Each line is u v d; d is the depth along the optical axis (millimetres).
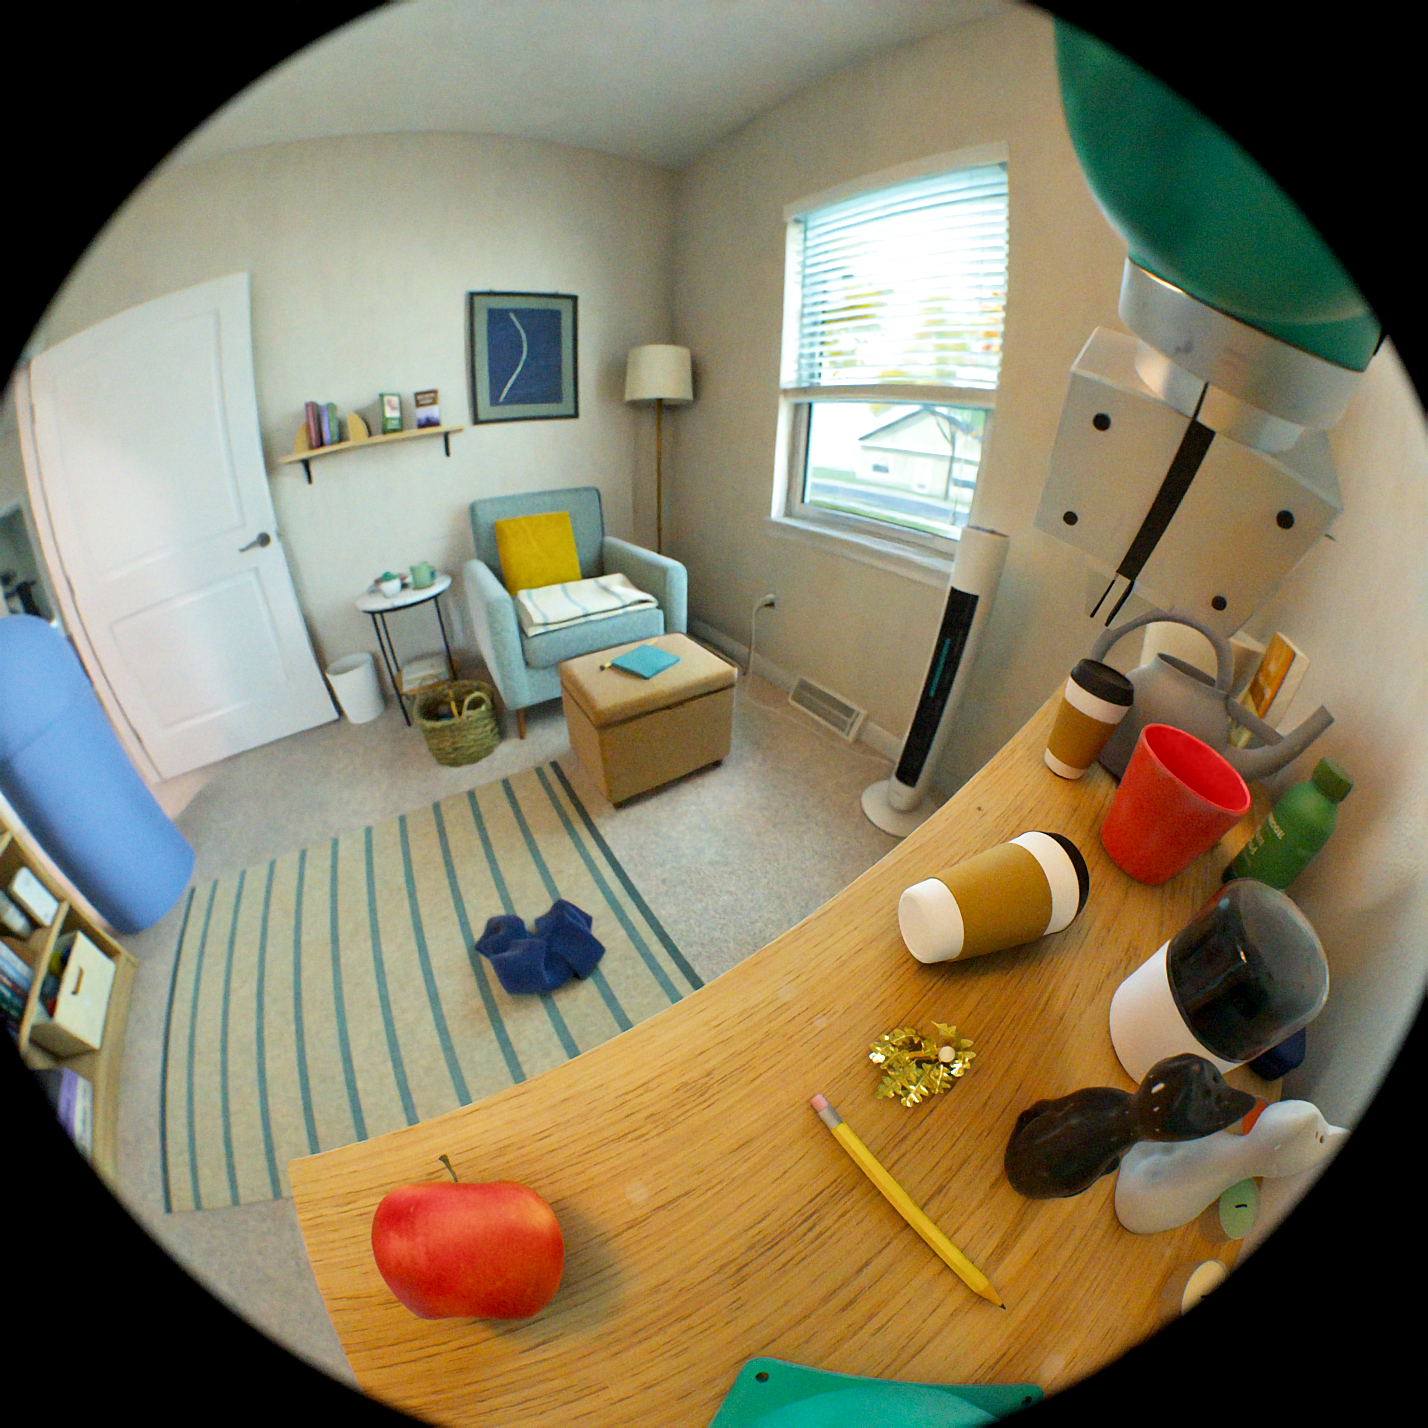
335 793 1315
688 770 1457
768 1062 169
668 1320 68
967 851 279
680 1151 132
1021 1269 65
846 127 719
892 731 1614
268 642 1357
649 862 1208
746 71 619
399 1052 659
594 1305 70
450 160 841
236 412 891
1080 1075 136
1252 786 309
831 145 801
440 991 806
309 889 957
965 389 983
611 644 1655
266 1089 472
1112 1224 65
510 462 1801
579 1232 97
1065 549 913
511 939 891
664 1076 162
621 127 950
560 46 430
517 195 1097
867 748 1693
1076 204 449
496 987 842
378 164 691
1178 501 87
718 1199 114
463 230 1088
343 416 1256
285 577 1308
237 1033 544
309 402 1062
